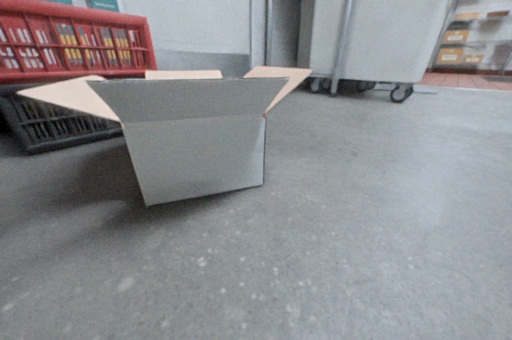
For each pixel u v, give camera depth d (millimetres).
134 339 195
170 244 294
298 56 1969
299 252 285
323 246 295
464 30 4352
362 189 426
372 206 377
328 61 1475
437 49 4634
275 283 245
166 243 296
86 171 480
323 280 249
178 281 246
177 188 370
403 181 457
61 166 500
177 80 218
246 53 1625
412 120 932
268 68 513
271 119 918
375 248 292
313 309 220
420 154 591
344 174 482
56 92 297
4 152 569
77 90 340
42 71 511
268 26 1609
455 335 201
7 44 454
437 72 5091
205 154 357
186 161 351
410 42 1160
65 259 271
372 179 463
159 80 214
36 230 315
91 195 397
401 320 212
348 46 1361
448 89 2005
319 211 363
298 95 1551
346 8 1245
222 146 360
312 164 526
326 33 1417
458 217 353
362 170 500
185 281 246
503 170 509
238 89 260
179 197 379
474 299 231
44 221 333
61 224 327
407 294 235
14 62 540
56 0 540
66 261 268
